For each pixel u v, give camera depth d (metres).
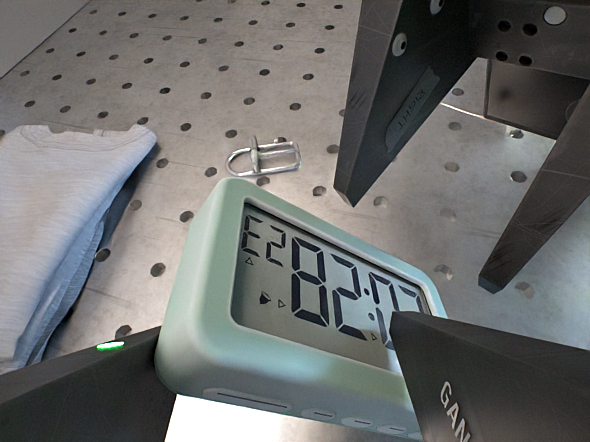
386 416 0.100
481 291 0.232
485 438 0.057
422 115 0.127
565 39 0.100
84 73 0.423
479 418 0.058
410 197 0.279
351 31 0.417
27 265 0.229
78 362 0.061
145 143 0.324
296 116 0.344
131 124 0.361
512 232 0.082
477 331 0.070
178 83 0.393
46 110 0.389
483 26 0.115
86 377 0.058
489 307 0.226
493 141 0.302
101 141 0.338
